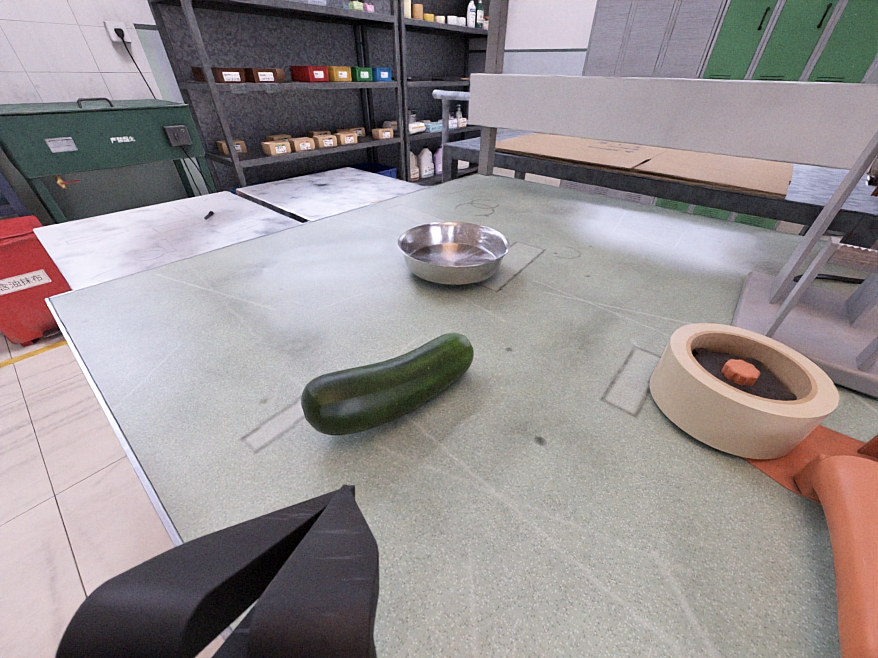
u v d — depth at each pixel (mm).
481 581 193
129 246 703
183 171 2335
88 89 1941
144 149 1818
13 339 1540
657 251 556
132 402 290
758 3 2203
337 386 234
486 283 463
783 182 721
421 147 3947
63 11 1778
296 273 476
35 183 1593
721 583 194
